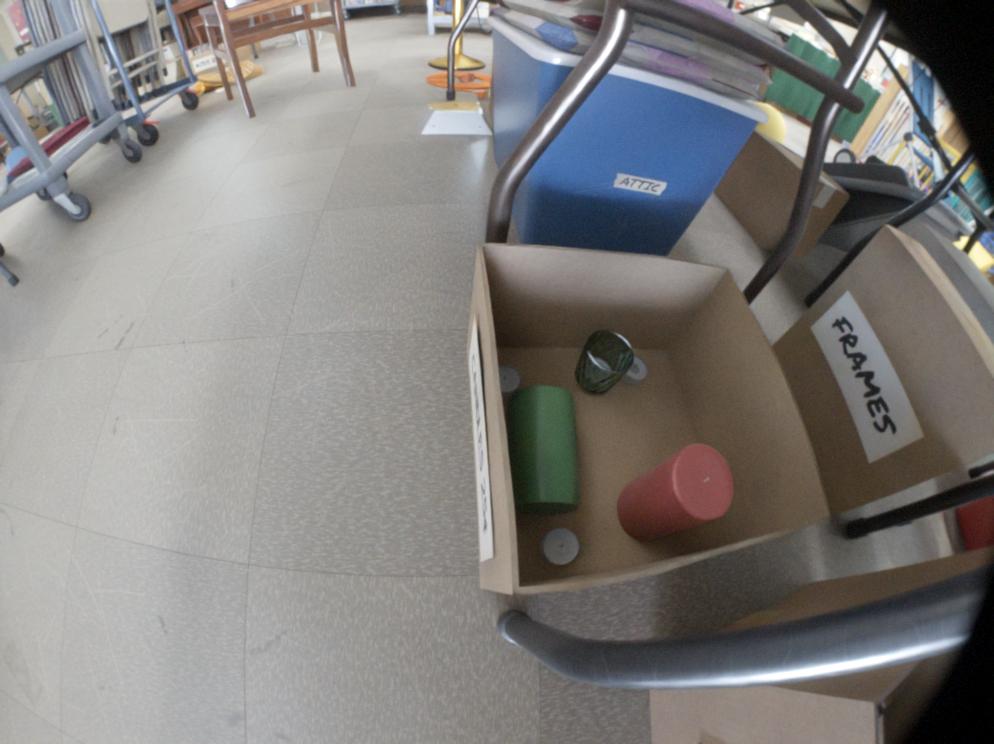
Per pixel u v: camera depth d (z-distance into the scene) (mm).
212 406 441
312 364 469
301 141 827
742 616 291
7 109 378
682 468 268
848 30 1641
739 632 92
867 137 992
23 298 606
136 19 696
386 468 402
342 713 271
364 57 1414
